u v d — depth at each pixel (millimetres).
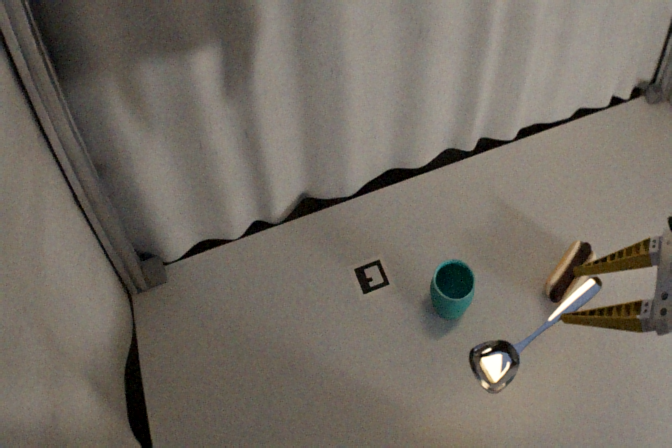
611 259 555
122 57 686
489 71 995
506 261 949
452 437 764
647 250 525
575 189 1040
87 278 750
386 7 820
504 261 949
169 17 671
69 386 537
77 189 737
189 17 683
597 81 1133
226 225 986
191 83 754
